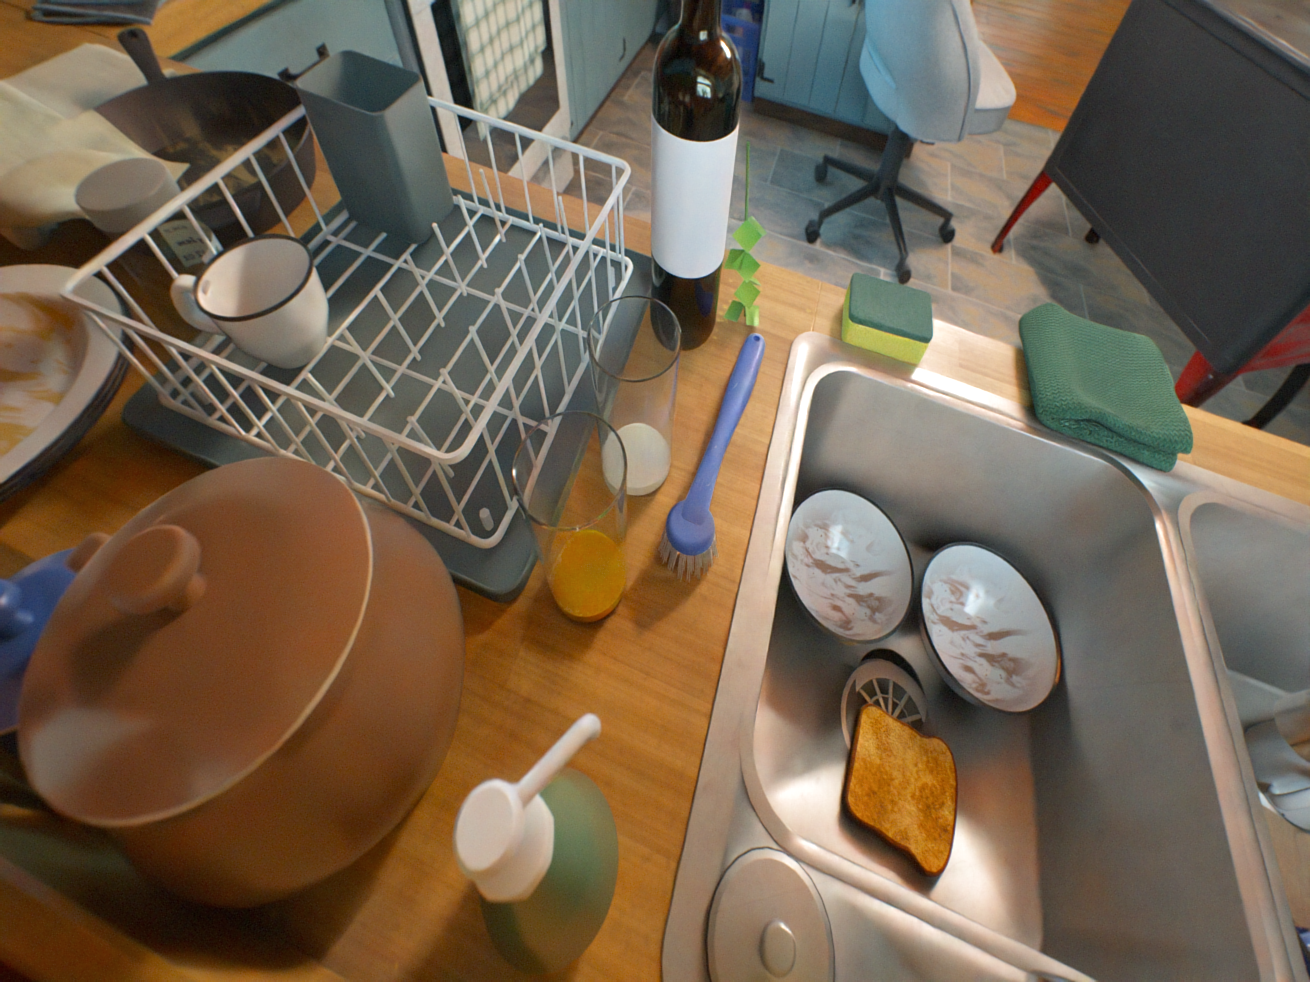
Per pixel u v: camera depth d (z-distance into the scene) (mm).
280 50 1000
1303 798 492
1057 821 493
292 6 1003
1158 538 464
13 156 505
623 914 306
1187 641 416
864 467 611
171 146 625
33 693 198
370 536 246
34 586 287
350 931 293
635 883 314
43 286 471
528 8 1555
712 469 418
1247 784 366
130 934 214
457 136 1461
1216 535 510
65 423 401
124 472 419
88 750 187
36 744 191
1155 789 407
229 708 197
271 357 424
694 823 328
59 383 441
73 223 555
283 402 461
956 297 2110
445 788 330
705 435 484
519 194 644
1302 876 514
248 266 441
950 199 2469
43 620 278
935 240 2293
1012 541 604
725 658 381
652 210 447
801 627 600
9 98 533
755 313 562
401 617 257
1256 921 326
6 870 216
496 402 339
